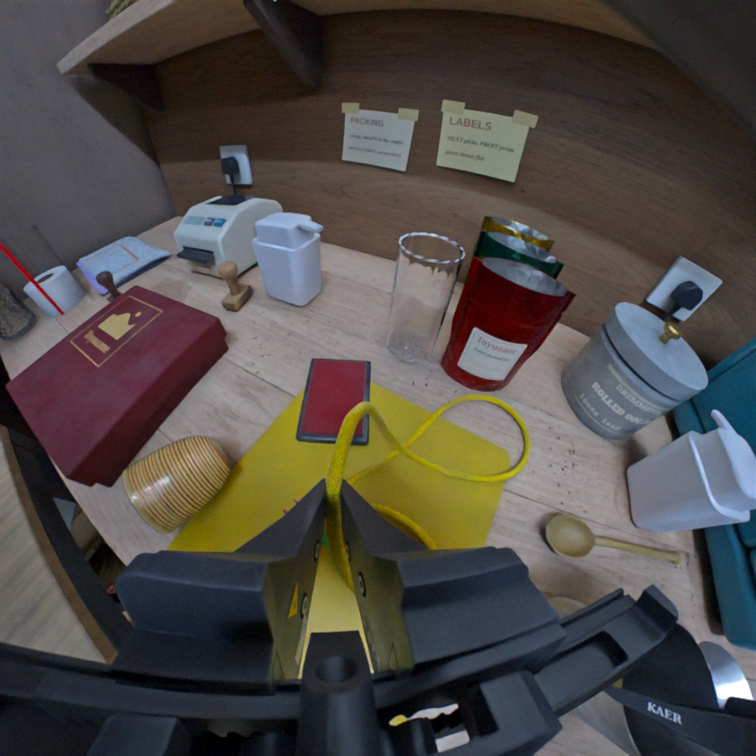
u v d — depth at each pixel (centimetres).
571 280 36.3
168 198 59.1
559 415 29.6
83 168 35.6
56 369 19.3
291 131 35.7
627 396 22.8
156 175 52.2
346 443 11.0
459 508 21.6
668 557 17.0
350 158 36.4
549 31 15.9
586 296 36.8
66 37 21.0
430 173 34.2
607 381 24.6
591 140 22.0
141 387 19.9
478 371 28.2
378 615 5.0
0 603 8.2
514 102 22.8
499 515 21.6
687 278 25.5
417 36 20.6
